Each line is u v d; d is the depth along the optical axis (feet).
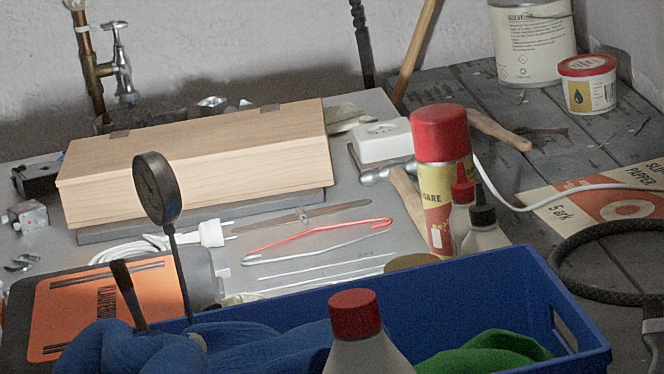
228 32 10.222
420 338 5.200
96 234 7.021
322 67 10.391
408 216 6.719
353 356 3.787
